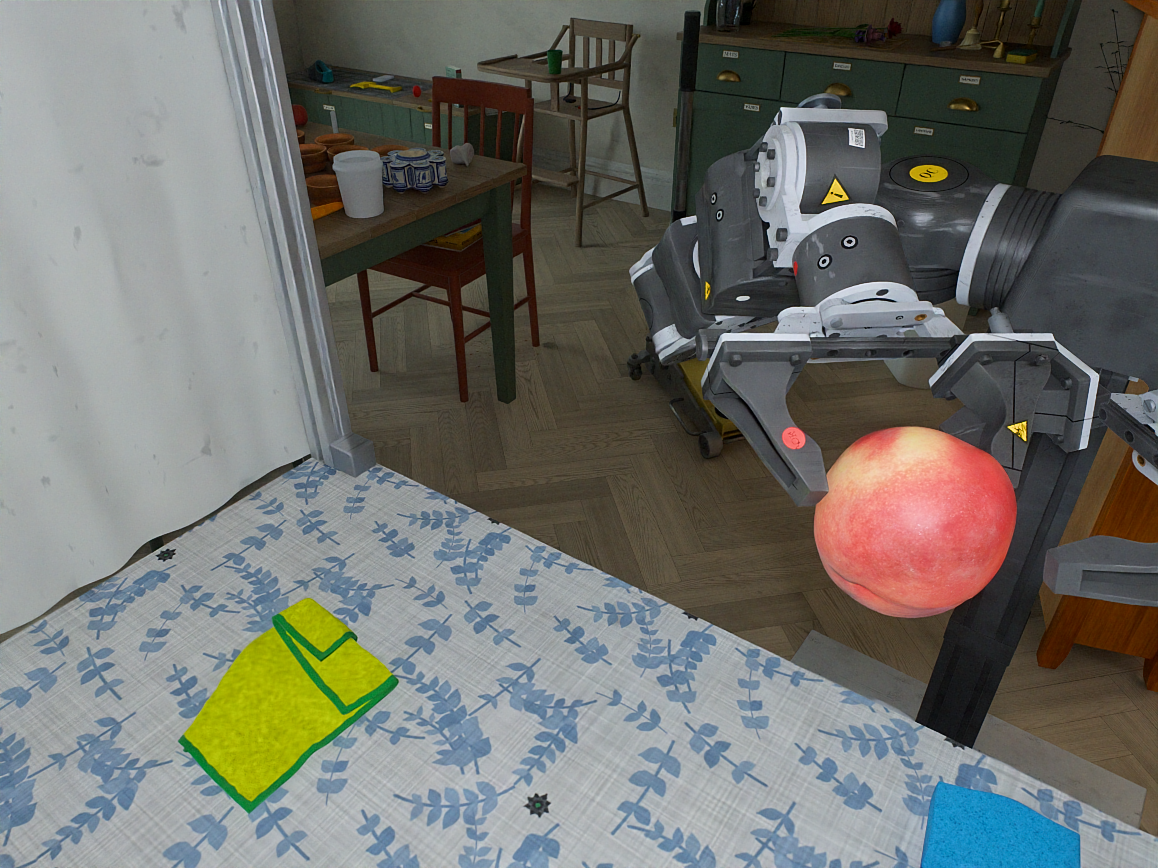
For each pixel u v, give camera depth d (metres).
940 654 0.856
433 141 2.801
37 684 0.761
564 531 2.179
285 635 0.799
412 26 4.629
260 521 0.952
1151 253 0.563
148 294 0.821
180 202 0.823
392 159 2.115
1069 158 3.178
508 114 4.339
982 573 0.350
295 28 5.113
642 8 3.844
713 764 0.691
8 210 0.705
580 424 2.602
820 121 0.469
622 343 3.049
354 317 3.235
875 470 0.359
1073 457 0.694
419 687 0.757
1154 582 0.340
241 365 0.944
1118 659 1.820
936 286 0.688
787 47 3.104
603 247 3.832
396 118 4.346
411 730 0.719
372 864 0.622
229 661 0.783
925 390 2.766
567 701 0.744
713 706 0.739
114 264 0.781
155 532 0.927
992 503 0.344
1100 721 1.687
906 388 2.777
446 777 0.682
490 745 0.707
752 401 0.387
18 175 0.701
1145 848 0.631
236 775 0.681
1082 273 0.593
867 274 0.408
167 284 0.837
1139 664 1.808
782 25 3.446
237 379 0.946
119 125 0.750
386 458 2.454
